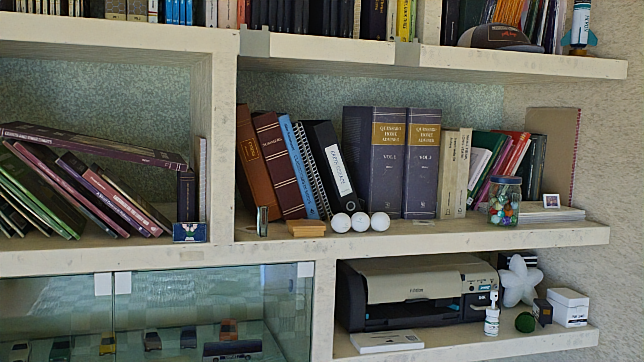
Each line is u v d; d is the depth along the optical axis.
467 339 1.278
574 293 1.406
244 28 1.009
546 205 1.400
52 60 1.325
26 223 1.085
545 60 1.214
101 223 1.027
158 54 1.062
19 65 1.305
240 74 1.467
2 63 1.293
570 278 1.464
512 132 1.538
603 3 1.354
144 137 1.414
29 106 1.323
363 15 1.303
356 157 1.375
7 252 0.933
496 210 1.293
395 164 1.299
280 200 1.217
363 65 1.148
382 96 1.602
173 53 1.028
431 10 1.287
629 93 1.284
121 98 1.384
